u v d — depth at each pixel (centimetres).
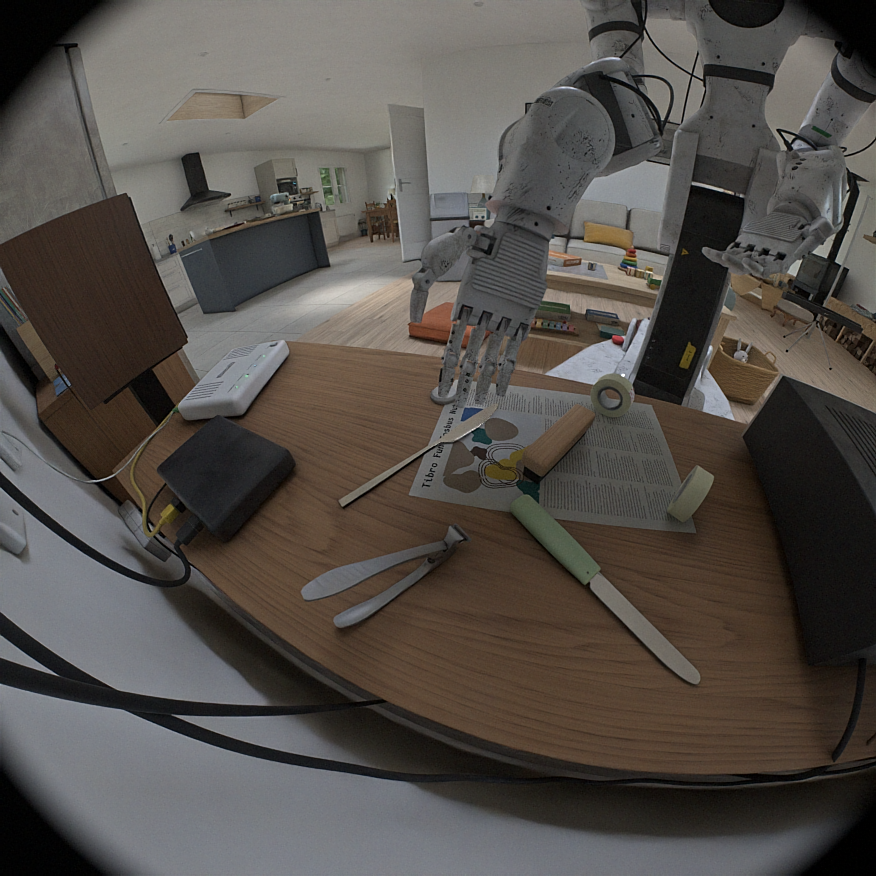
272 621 19.5
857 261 181.5
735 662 14.2
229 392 37.8
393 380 44.0
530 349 157.5
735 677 13.4
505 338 144.6
